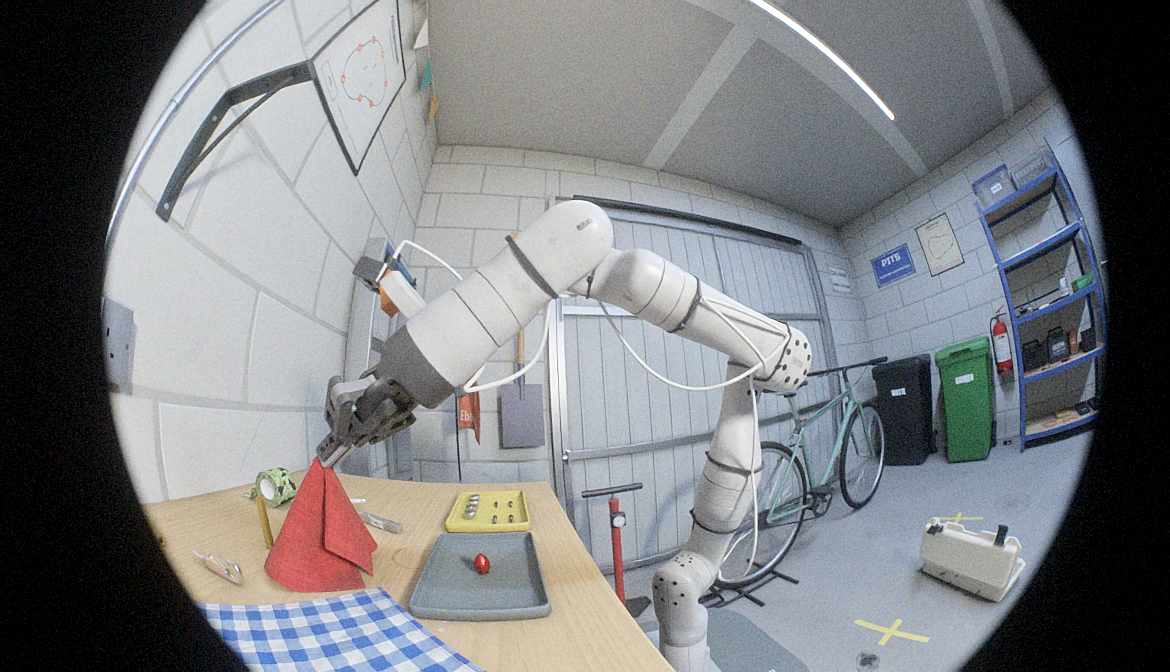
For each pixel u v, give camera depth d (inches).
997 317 39.44
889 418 66.63
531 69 45.52
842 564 31.05
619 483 53.68
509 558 10.23
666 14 35.44
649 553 50.66
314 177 18.35
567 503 48.84
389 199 38.25
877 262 88.91
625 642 5.21
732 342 12.83
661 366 63.39
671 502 55.39
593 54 43.68
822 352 82.30
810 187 81.82
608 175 71.78
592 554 47.49
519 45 39.97
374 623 4.04
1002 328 36.84
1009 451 24.91
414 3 23.85
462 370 9.11
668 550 51.89
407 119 38.05
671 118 59.91
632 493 53.78
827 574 30.28
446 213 56.35
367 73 21.23
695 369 65.74
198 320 6.71
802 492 43.25
